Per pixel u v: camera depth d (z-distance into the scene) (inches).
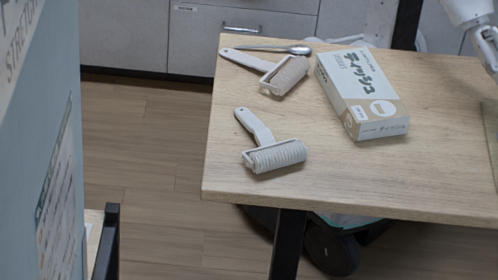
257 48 88.50
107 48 136.67
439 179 78.19
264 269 119.33
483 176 78.86
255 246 121.85
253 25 132.96
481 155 80.64
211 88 143.03
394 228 126.02
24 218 40.35
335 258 116.39
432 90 86.21
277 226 90.83
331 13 131.12
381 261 121.83
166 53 136.71
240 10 131.50
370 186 76.97
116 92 140.66
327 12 131.05
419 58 89.38
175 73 138.91
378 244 123.81
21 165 38.71
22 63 37.00
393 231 125.63
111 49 136.75
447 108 84.61
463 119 83.73
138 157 131.47
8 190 36.87
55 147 45.67
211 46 135.56
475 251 124.37
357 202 75.59
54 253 48.41
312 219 114.82
